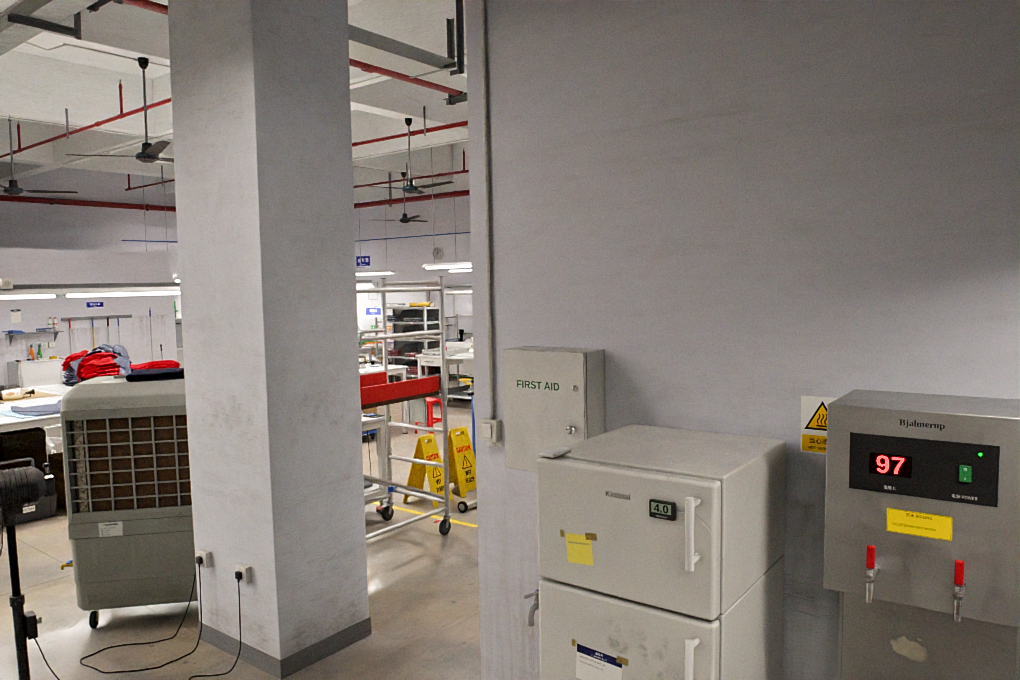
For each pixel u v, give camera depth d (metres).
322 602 3.903
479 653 3.940
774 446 2.249
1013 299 1.971
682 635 1.940
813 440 2.313
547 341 2.891
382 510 6.390
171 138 10.363
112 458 4.190
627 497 2.009
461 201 15.671
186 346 4.001
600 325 2.745
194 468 4.045
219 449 3.880
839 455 1.968
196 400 3.980
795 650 2.395
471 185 3.060
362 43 4.916
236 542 3.851
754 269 2.389
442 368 5.759
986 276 2.005
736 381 2.451
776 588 2.304
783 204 2.319
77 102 9.226
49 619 4.399
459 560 5.295
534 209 2.882
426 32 6.997
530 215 2.896
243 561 3.825
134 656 3.944
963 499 1.796
